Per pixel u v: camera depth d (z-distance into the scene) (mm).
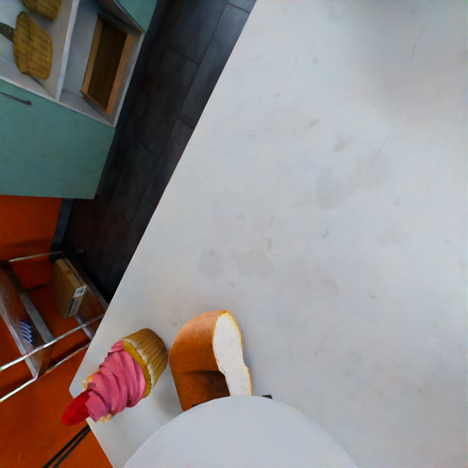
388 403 109
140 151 1179
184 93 987
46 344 975
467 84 81
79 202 1556
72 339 1410
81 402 134
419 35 85
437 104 85
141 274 192
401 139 92
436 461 103
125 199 1300
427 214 92
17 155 858
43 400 1107
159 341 185
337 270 112
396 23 88
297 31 105
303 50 105
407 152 92
